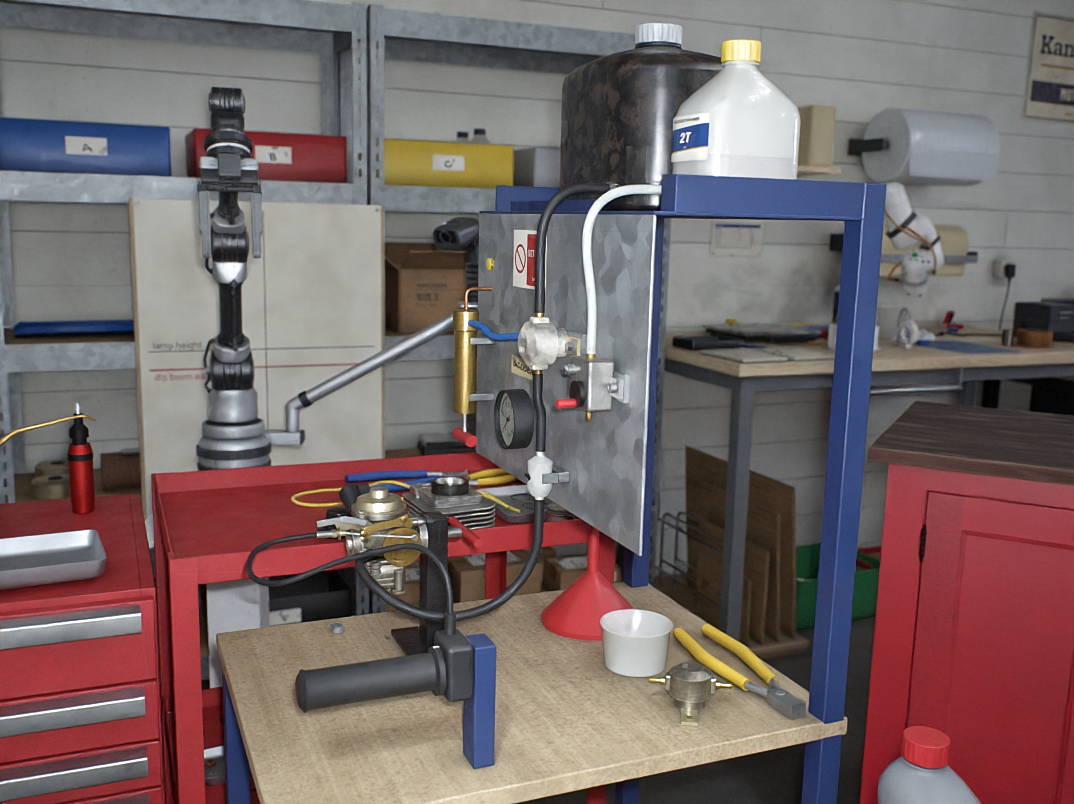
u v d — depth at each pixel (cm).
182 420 259.3
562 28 283.3
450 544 131.6
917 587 188.9
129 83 279.6
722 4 344.5
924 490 185.9
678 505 371.9
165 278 252.0
